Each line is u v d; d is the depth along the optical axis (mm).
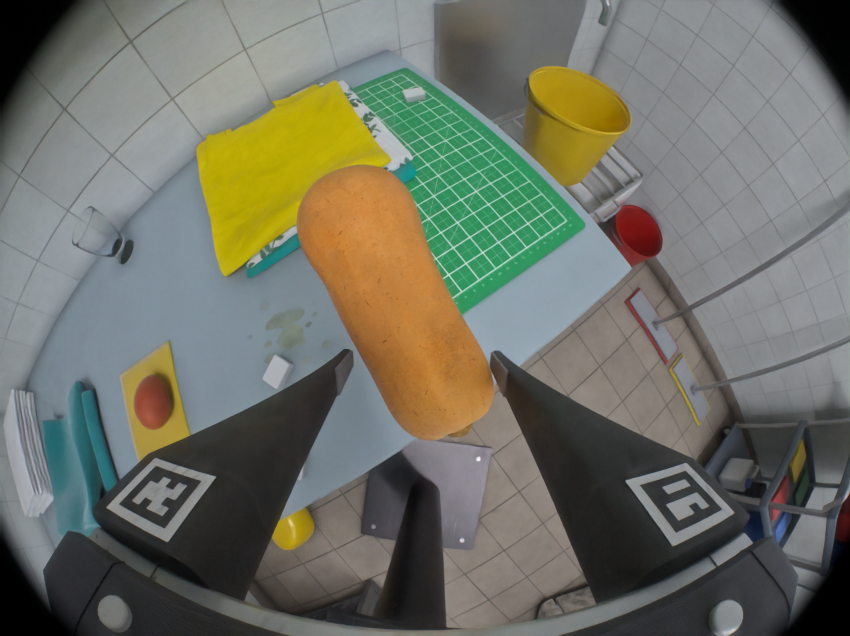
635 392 1183
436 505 893
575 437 64
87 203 310
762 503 507
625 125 576
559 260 366
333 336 351
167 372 343
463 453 1148
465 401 116
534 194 386
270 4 274
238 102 412
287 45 368
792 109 262
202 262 383
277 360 331
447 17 454
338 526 1092
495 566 1031
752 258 718
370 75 466
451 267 364
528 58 677
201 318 362
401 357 117
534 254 365
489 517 1090
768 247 623
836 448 366
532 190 388
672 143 804
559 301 353
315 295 364
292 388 91
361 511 1109
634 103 833
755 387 901
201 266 381
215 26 251
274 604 970
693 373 1184
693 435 1111
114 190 347
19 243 196
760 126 419
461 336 123
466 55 585
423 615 327
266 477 54
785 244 541
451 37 514
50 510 257
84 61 120
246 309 363
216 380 342
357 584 1020
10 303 222
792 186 415
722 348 1059
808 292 496
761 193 556
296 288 367
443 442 1160
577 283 358
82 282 395
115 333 363
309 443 82
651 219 1122
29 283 261
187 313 365
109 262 399
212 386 340
